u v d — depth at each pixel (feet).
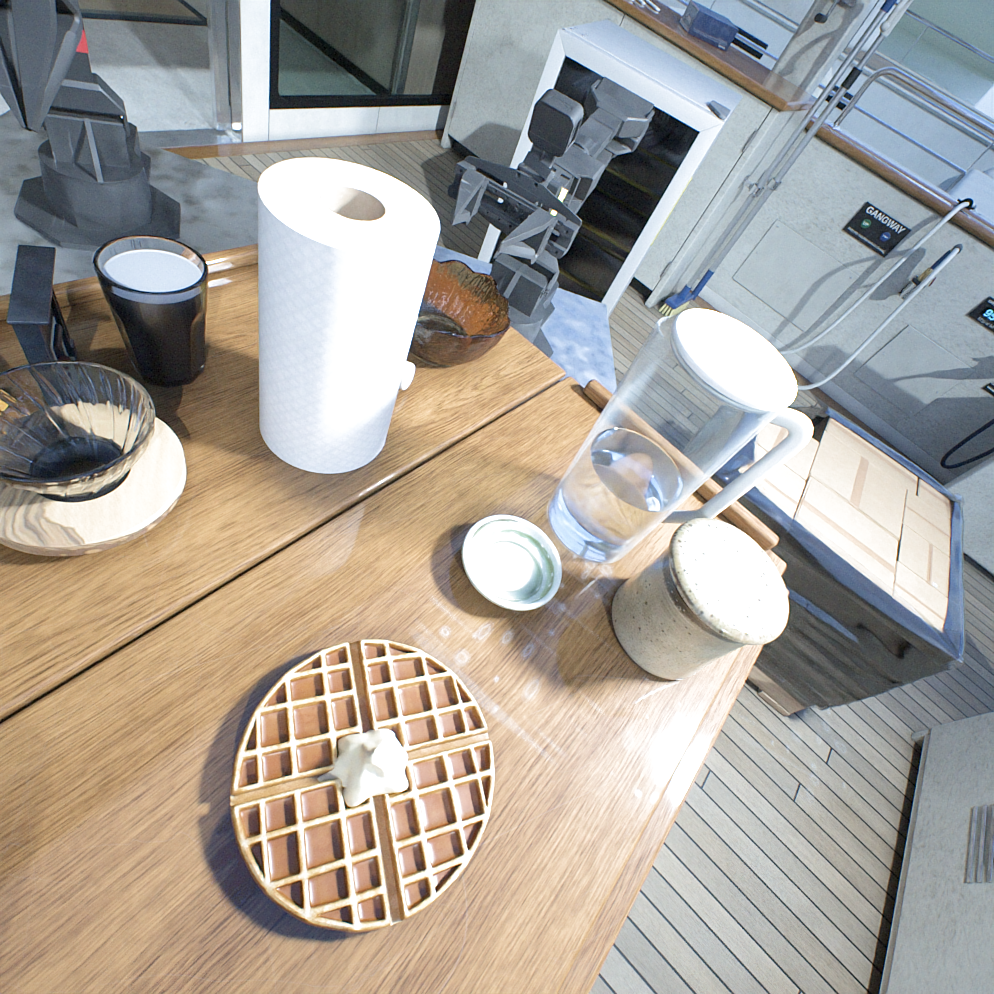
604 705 1.527
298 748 1.184
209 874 1.048
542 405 2.203
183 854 1.052
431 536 1.667
